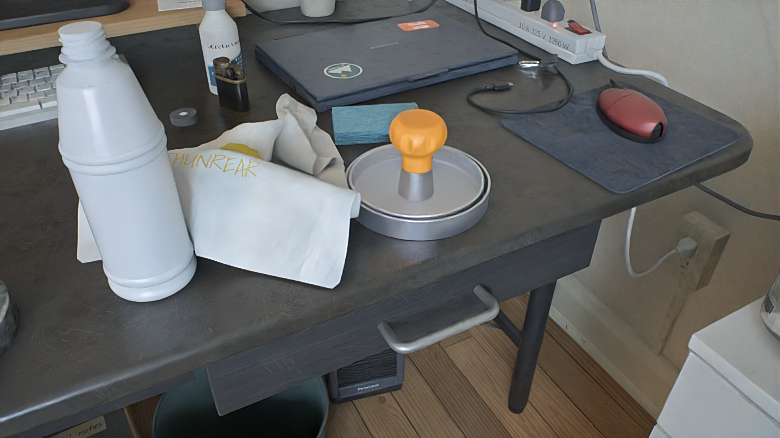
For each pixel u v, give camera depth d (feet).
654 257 3.748
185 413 3.205
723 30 2.912
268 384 1.573
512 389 3.902
